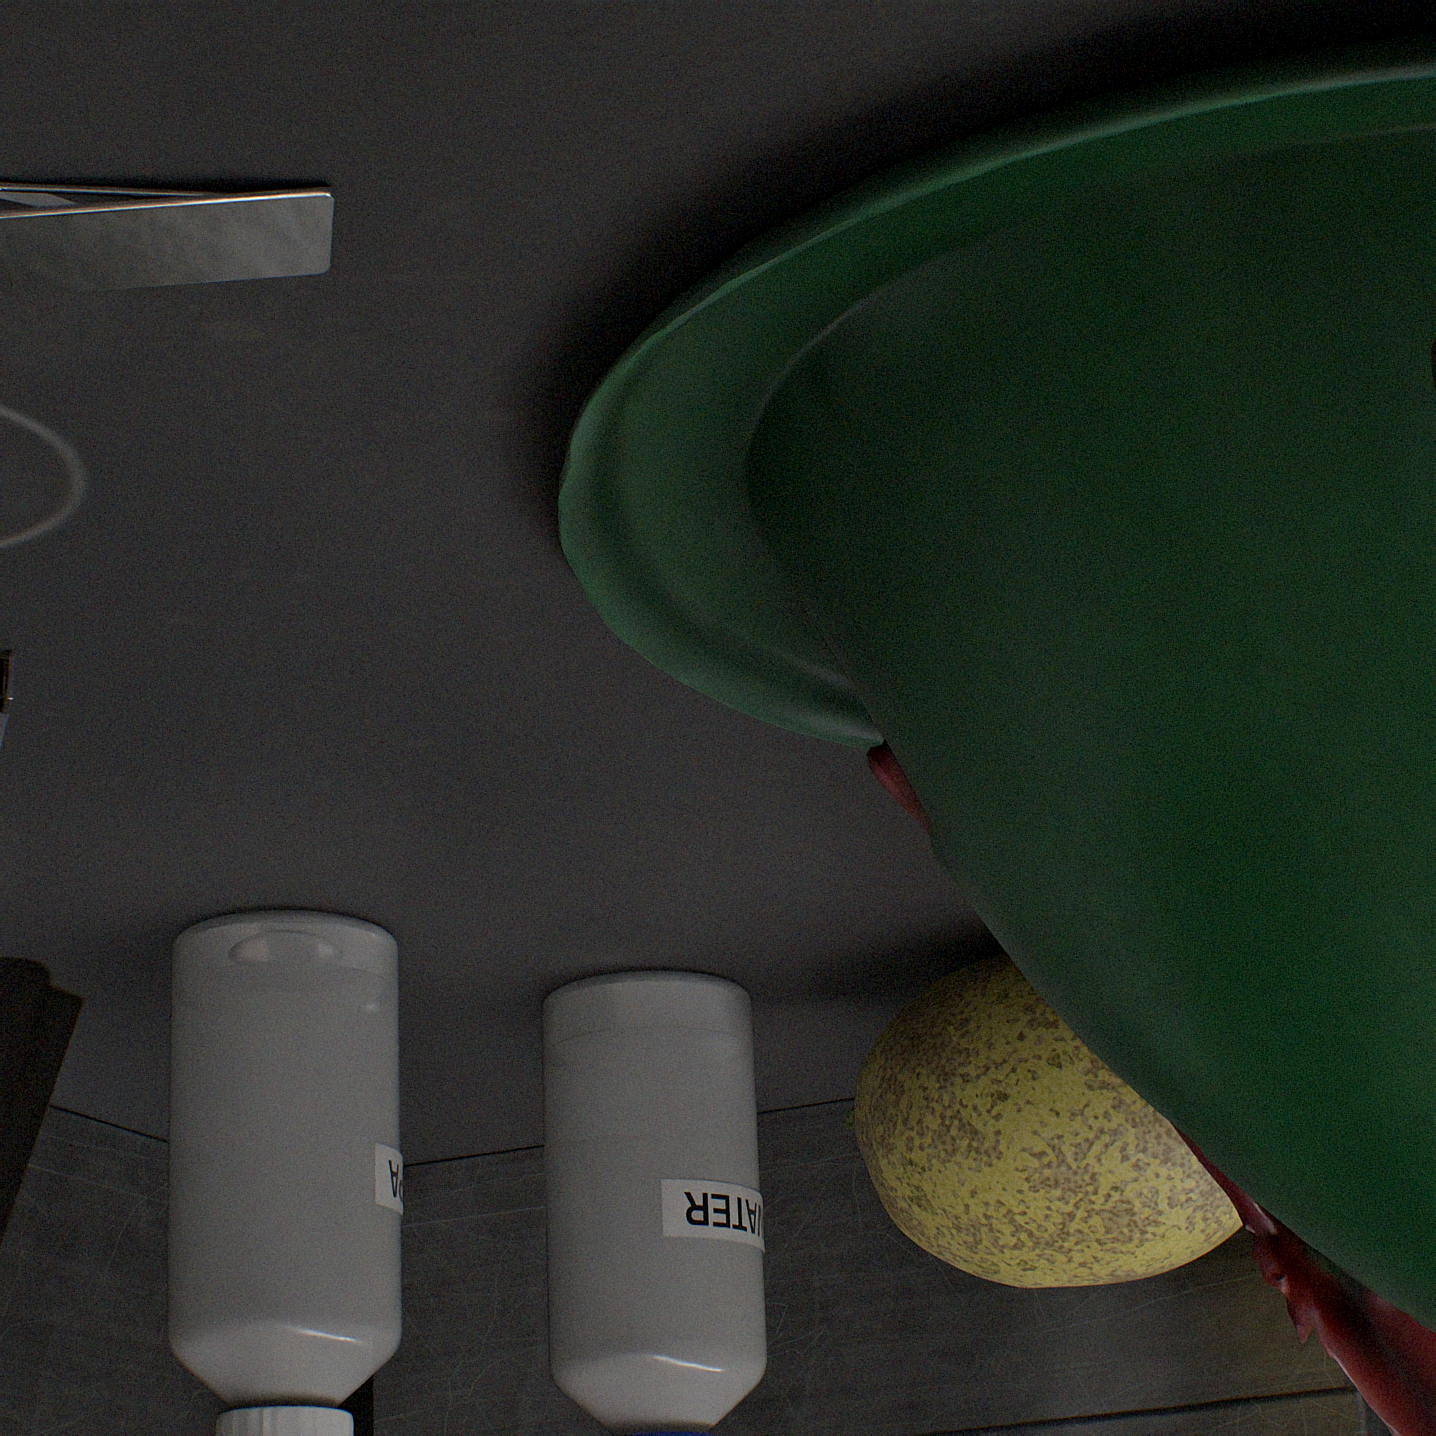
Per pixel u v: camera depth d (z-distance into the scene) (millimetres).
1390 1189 411
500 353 422
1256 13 351
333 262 397
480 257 397
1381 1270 428
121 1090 782
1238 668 383
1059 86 365
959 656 409
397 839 609
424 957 684
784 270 395
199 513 466
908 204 379
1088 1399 766
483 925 663
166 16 344
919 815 456
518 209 386
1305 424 371
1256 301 370
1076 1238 655
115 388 427
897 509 408
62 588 489
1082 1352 770
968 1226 662
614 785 585
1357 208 365
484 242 394
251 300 405
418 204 384
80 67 352
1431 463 369
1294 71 344
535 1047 757
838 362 410
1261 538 377
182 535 473
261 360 421
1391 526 371
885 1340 793
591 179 380
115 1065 760
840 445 414
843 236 387
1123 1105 646
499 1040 750
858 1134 683
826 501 421
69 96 358
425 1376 849
